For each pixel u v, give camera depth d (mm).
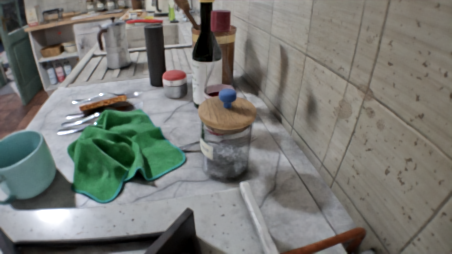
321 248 230
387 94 234
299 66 417
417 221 197
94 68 839
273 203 338
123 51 812
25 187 294
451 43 149
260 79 609
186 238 194
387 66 229
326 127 360
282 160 418
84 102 596
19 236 188
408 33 193
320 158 384
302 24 385
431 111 181
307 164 408
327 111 353
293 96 454
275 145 454
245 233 215
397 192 227
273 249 188
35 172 303
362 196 286
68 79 738
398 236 222
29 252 176
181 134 482
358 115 286
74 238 198
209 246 203
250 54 656
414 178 204
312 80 383
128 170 383
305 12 369
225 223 225
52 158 350
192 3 1206
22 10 6388
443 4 147
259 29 570
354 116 294
